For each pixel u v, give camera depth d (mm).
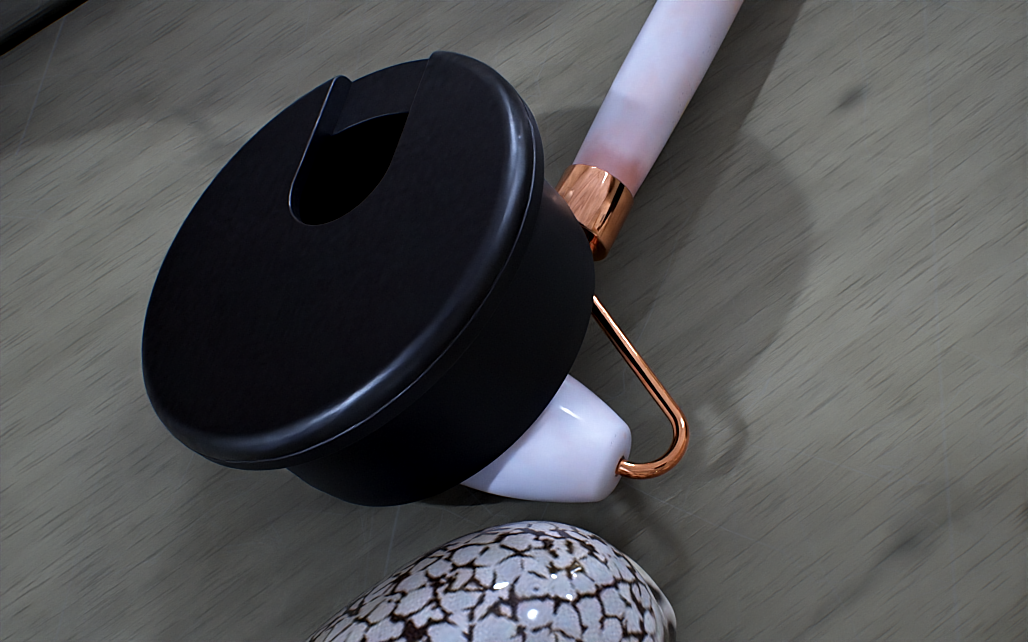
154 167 246
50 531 218
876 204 221
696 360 214
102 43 261
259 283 194
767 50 237
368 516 211
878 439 204
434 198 184
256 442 178
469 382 183
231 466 186
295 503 214
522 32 247
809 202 223
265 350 186
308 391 177
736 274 219
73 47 262
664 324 217
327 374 177
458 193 182
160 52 258
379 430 183
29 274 240
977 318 210
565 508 207
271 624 206
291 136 209
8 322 237
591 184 212
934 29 233
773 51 237
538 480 195
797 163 226
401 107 203
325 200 219
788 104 231
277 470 217
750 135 230
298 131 208
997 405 203
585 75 240
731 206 225
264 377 183
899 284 214
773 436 207
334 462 188
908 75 230
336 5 256
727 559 200
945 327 210
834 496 201
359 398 173
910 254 216
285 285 191
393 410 174
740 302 217
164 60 257
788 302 216
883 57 233
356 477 191
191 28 259
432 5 253
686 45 221
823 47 235
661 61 220
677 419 199
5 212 247
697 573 199
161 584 212
